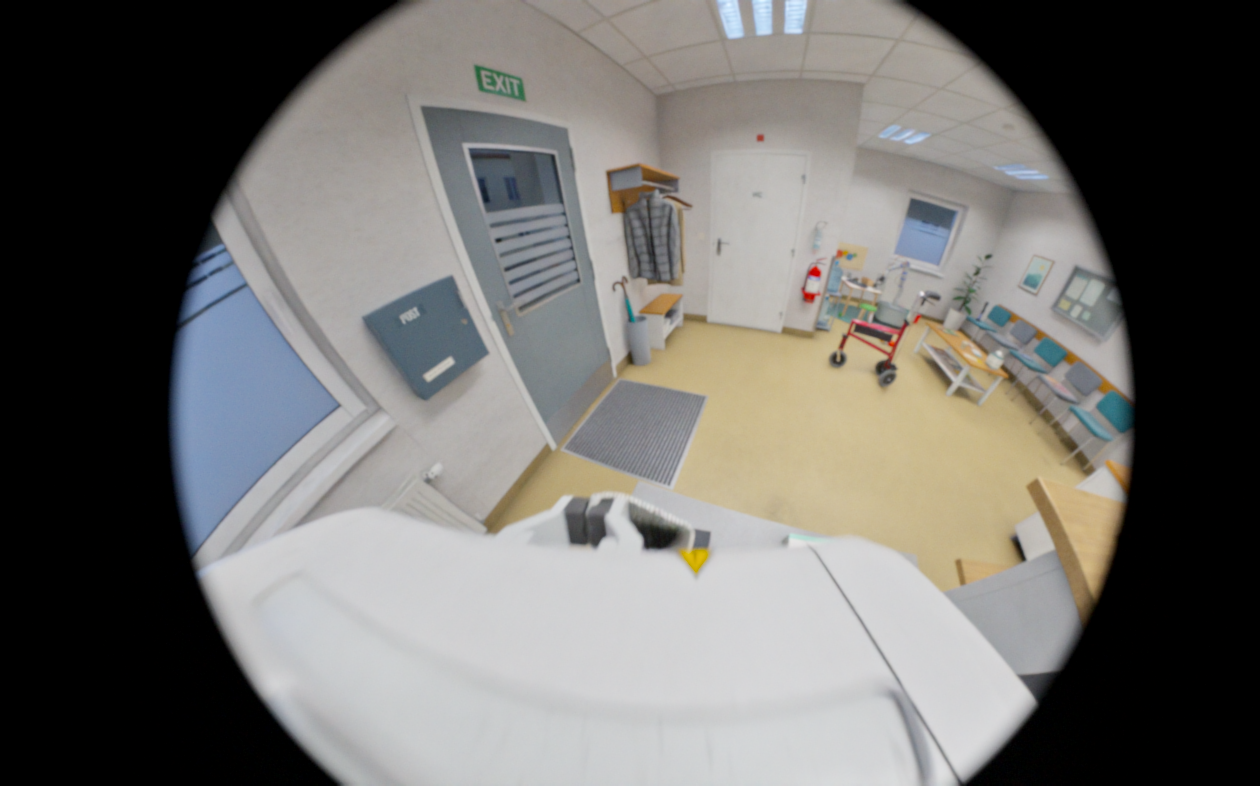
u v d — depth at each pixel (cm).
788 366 229.8
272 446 37.8
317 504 47.3
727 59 96.0
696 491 141.6
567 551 5.9
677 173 207.4
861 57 61.3
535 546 6.0
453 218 71.6
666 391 213.6
